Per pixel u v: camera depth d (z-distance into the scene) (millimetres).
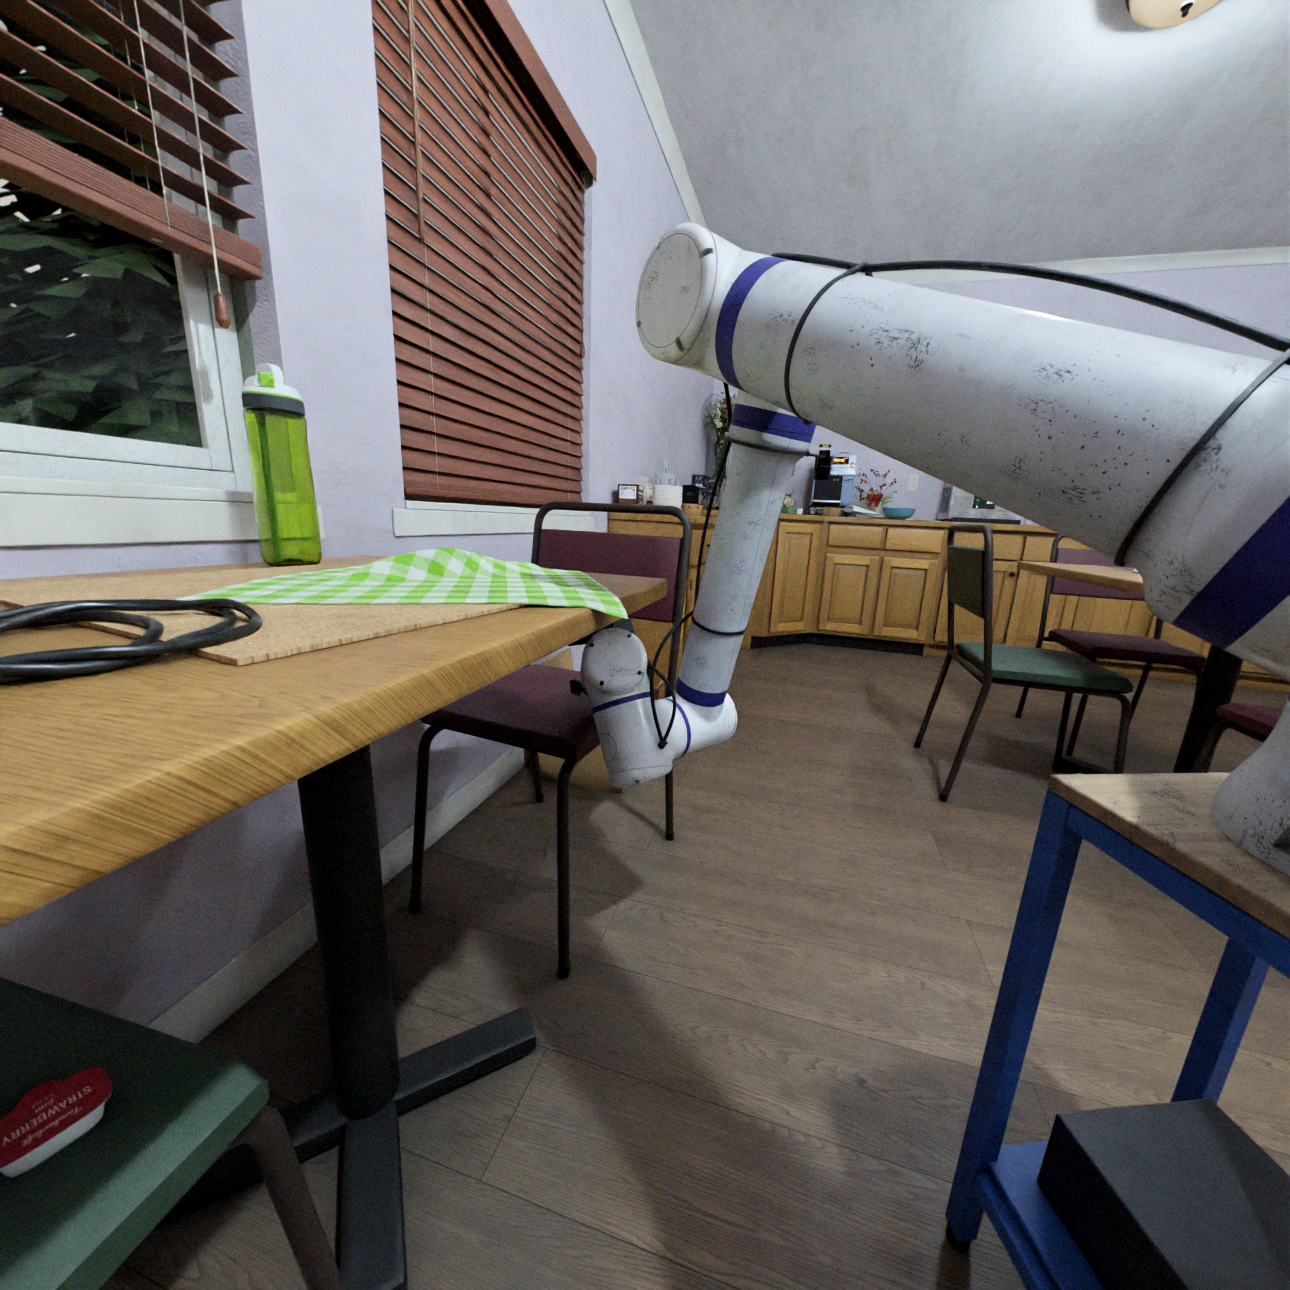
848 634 3644
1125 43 1874
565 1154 702
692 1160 703
